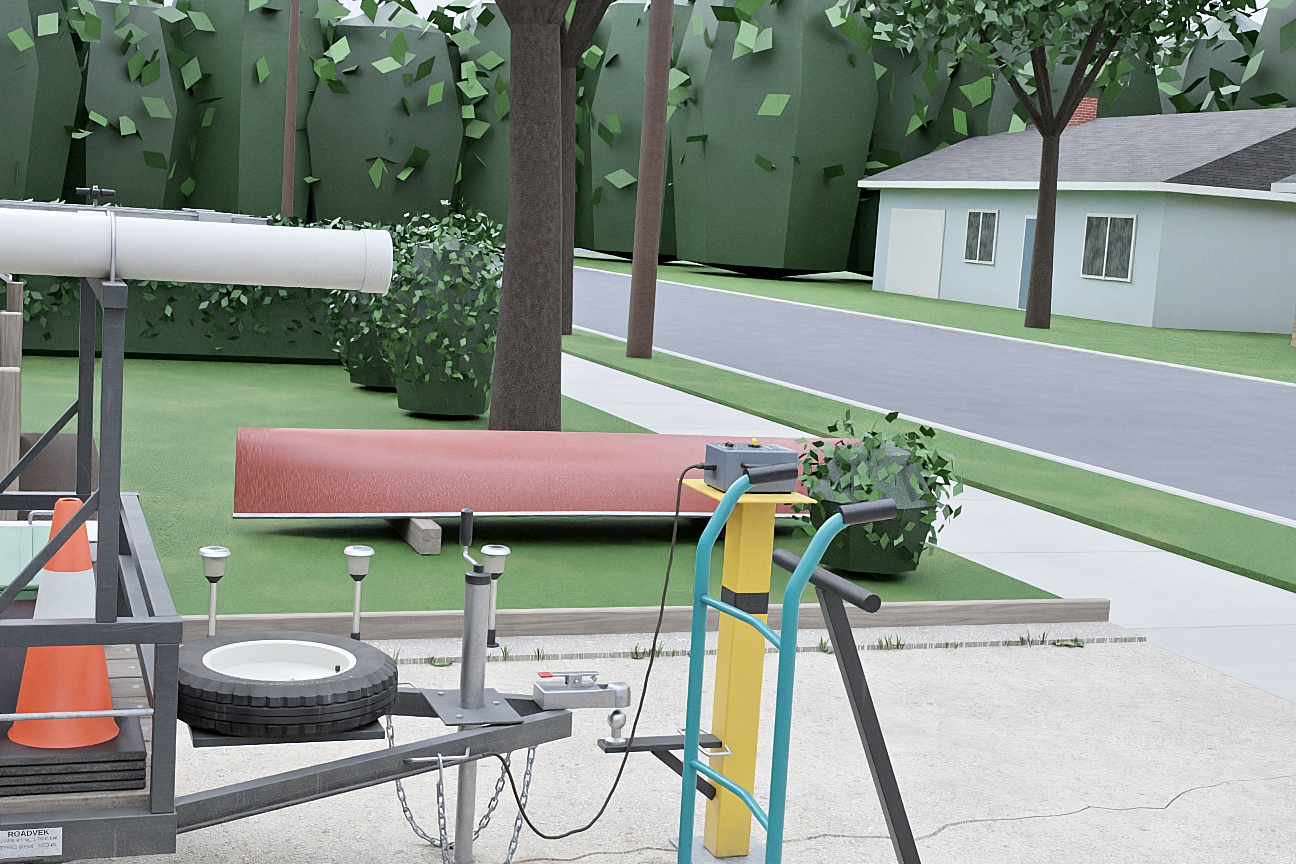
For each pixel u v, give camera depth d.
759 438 8.310
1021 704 5.695
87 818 2.961
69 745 3.043
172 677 2.980
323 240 3.074
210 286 14.652
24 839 2.926
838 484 7.286
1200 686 6.090
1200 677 6.220
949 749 5.141
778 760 2.532
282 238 3.047
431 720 5.086
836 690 5.716
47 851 2.942
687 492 7.835
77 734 3.055
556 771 4.698
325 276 3.081
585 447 7.796
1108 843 4.420
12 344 7.393
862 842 4.309
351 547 5.708
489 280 11.833
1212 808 4.755
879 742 2.787
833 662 6.084
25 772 2.980
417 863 3.979
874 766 2.793
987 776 4.906
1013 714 5.568
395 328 11.831
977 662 6.222
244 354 14.867
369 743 4.833
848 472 7.284
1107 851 4.361
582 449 7.771
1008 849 4.328
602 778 4.666
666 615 6.267
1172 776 5.022
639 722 5.206
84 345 4.062
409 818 4.103
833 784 4.745
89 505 2.900
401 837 4.135
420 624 5.945
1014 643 6.517
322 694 3.497
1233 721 5.660
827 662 6.078
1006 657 6.325
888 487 7.221
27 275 14.160
